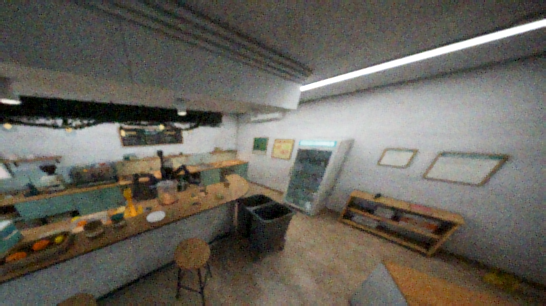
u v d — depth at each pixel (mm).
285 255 1678
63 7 501
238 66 959
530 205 1241
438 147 1549
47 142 2180
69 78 608
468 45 965
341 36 851
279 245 1705
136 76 680
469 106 1365
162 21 641
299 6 645
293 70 1215
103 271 1155
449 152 1493
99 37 572
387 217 1882
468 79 1341
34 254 853
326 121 2345
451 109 1442
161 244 1395
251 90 1093
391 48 983
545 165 1164
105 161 2682
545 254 1235
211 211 1636
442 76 1443
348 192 2308
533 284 1299
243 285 1354
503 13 704
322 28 783
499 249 1395
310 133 2588
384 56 1086
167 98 963
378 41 905
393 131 1784
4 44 464
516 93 1193
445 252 1656
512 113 1222
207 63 840
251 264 1570
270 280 1395
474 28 805
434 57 1114
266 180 3720
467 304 725
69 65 555
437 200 1628
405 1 630
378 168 1965
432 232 1603
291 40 879
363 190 2148
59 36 518
